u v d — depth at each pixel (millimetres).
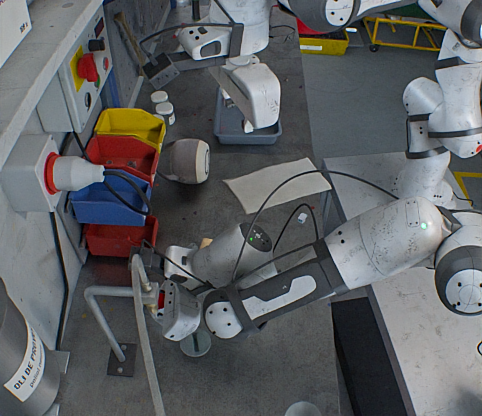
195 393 940
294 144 1504
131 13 1402
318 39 3482
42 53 392
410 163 1172
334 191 1365
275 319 1065
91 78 842
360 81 3366
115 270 1138
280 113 1613
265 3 606
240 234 805
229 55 629
